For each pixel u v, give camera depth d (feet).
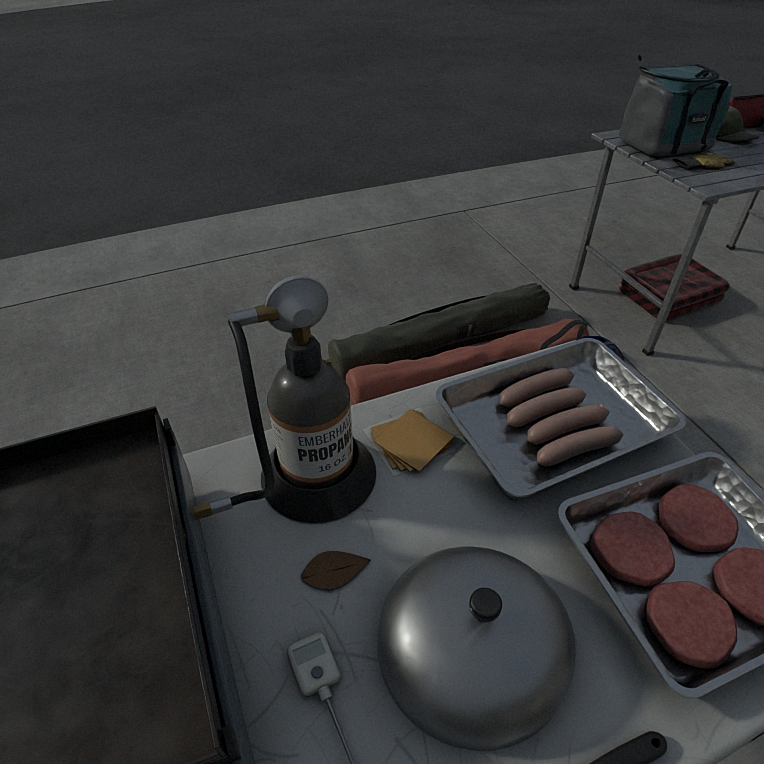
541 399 2.763
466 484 2.530
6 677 1.500
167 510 1.912
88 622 1.623
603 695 1.879
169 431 2.161
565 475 2.383
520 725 1.696
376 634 2.040
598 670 1.941
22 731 1.402
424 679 1.742
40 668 1.522
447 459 2.634
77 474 2.019
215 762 1.382
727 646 1.922
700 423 6.075
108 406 6.242
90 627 1.612
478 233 9.077
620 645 2.003
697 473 2.500
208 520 2.388
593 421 2.715
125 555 1.786
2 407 6.221
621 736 1.784
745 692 1.872
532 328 7.279
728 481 2.435
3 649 1.556
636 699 1.867
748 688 1.881
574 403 2.808
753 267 8.431
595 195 6.985
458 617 1.835
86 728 1.414
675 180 5.580
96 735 1.403
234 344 7.029
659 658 1.959
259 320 1.866
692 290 7.429
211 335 7.159
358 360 6.342
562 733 1.795
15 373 6.636
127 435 2.157
